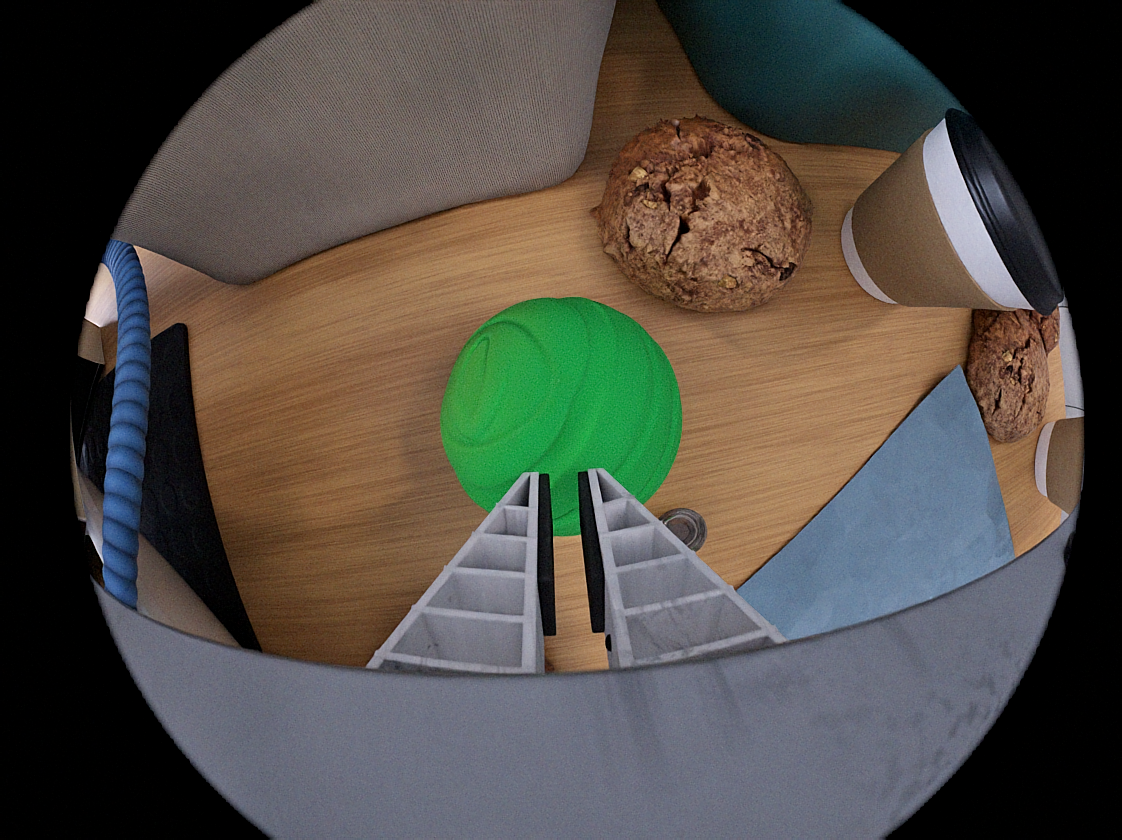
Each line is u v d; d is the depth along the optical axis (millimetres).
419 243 160
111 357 159
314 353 163
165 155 58
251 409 164
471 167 136
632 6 150
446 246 161
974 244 81
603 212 149
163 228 88
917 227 102
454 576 68
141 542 107
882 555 172
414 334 163
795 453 169
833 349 166
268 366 163
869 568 173
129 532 69
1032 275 64
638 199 135
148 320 93
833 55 86
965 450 165
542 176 145
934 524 172
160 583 97
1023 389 138
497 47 85
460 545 170
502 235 161
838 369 167
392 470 167
